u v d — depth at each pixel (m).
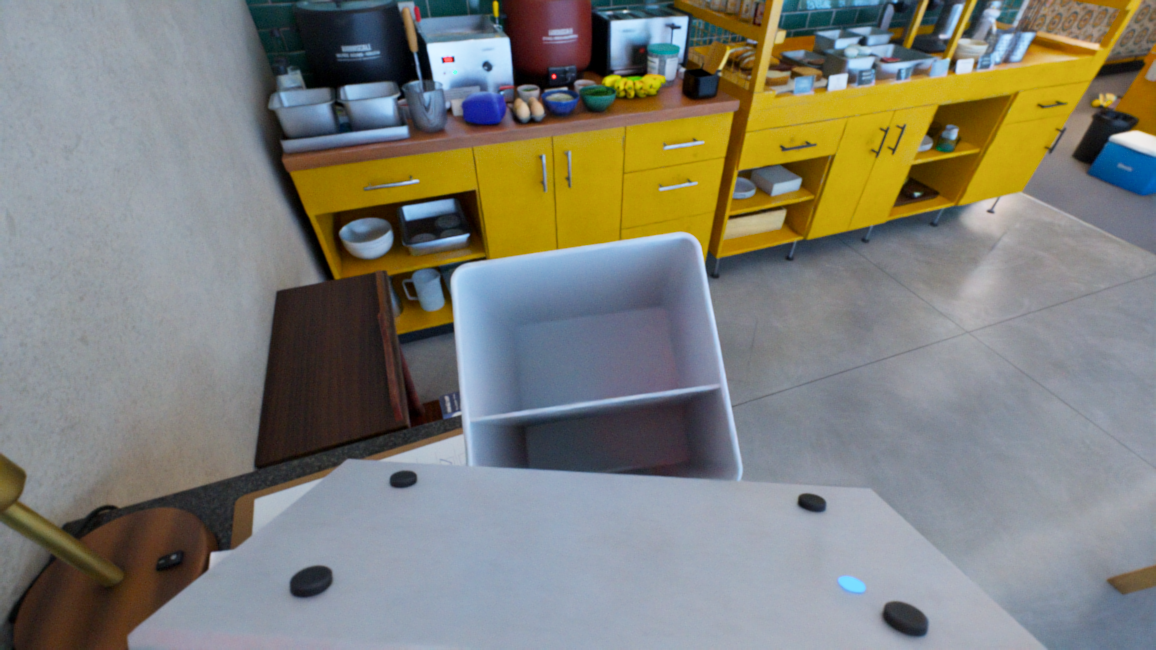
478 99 1.623
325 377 1.063
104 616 0.392
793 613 0.080
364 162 1.583
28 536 0.349
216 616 0.074
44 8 0.645
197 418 0.761
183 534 0.442
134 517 0.453
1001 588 1.441
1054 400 1.959
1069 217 3.011
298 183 1.554
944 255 2.702
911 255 2.700
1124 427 1.865
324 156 1.509
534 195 1.864
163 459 0.654
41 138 0.580
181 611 0.075
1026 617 1.385
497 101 1.635
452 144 1.618
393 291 2.066
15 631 0.385
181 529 0.445
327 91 1.557
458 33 1.966
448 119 1.720
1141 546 1.534
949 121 2.704
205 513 0.482
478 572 0.087
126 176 0.735
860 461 1.750
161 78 0.934
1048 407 1.933
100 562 0.394
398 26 1.684
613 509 0.110
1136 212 3.061
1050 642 1.340
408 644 0.070
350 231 1.940
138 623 0.390
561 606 0.079
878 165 2.360
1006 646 0.075
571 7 1.758
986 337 2.224
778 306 2.375
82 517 0.502
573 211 1.967
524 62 1.867
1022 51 2.300
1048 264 2.645
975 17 2.664
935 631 0.078
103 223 0.654
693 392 0.174
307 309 1.227
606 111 1.787
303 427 0.967
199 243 0.918
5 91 0.543
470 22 1.957
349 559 0.089
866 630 0.077
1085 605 1.408
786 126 2.033
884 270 2.596
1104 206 3.114
